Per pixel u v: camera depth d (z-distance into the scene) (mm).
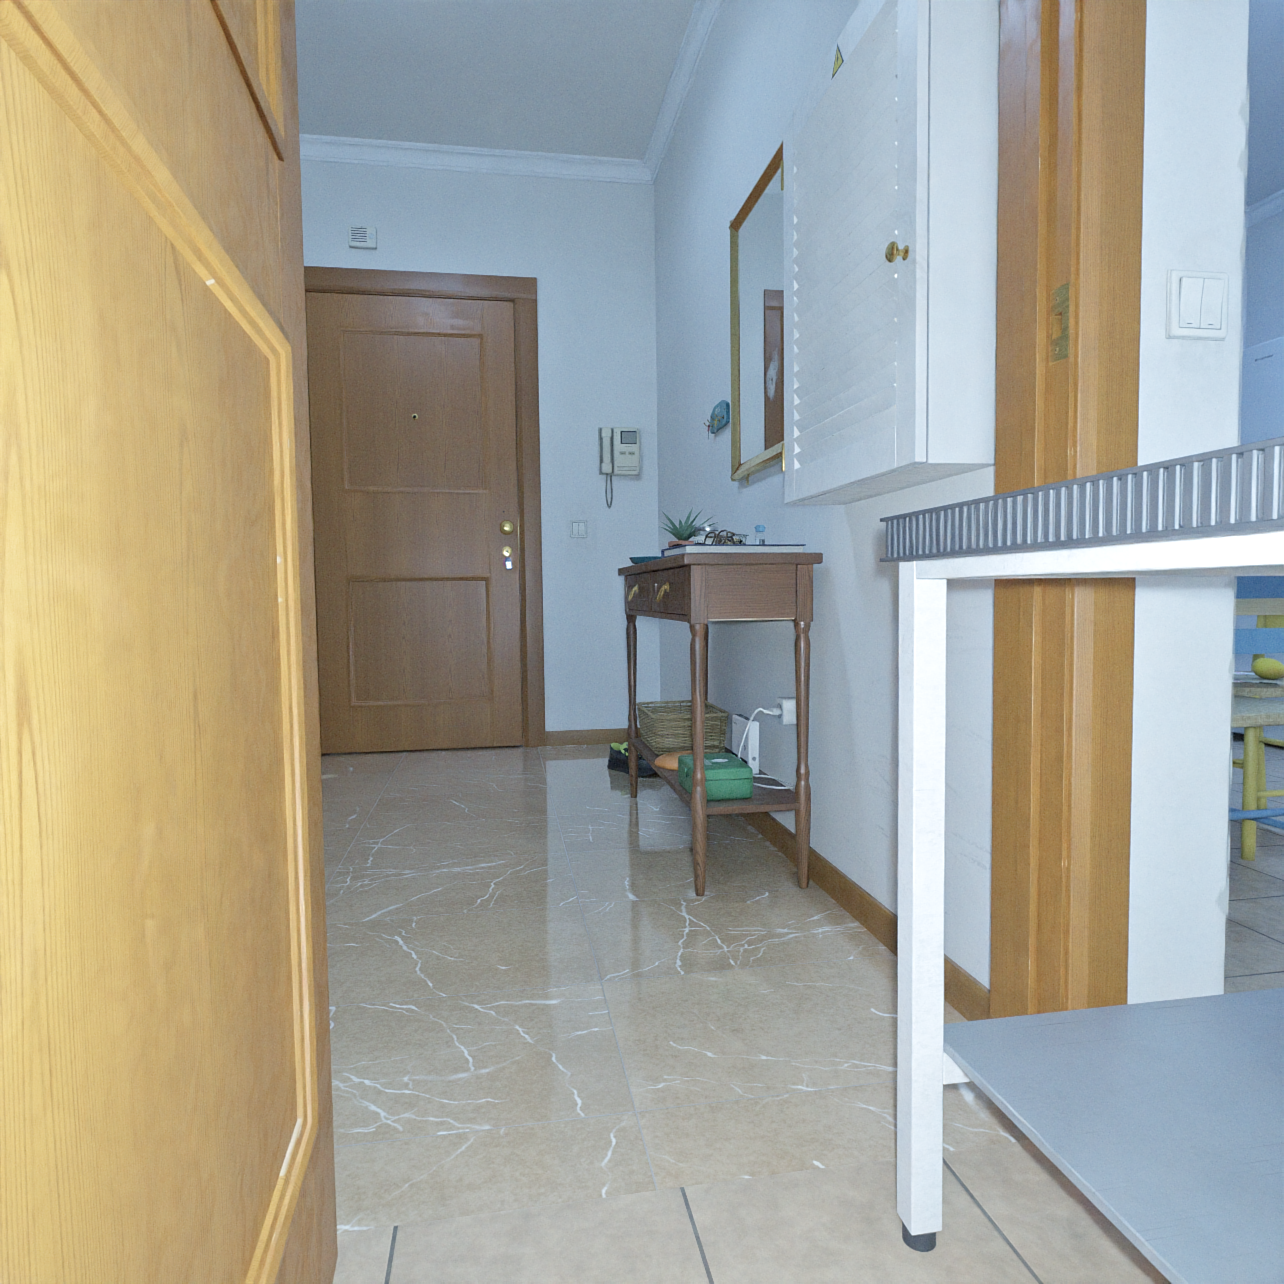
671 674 3830
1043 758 1078
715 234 2919
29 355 321
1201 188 1032
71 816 346
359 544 3838
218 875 544
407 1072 1275
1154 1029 927
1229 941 1709
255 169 657
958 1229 948
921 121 1254
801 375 1755
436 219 3820
